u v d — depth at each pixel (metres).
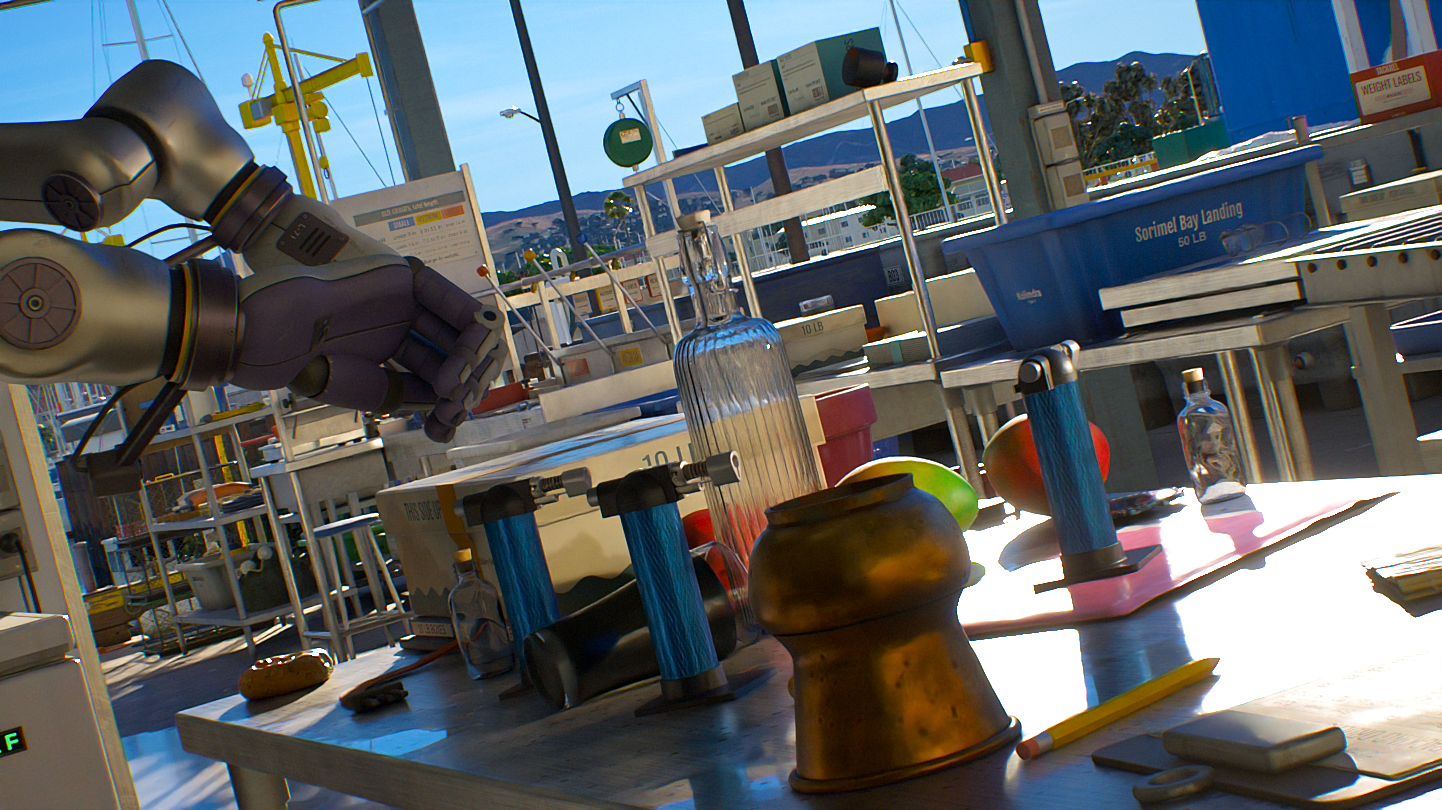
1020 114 6.868
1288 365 4.438
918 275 5.425
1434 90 7.031
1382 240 4.317
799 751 1.403
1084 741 1.342
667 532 1.789
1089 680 1.503
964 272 6.117
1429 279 4.121
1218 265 4.676
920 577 1.361
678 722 1.725
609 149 11.056
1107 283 5.083
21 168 1.827
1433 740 1.133
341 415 10.291
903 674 1.368
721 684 1.799
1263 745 1.150
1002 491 2.270
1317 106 15.450
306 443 10.415
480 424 9.177
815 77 5.672
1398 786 1.084
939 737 1.364
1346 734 1.185
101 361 1.353
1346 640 1.428
